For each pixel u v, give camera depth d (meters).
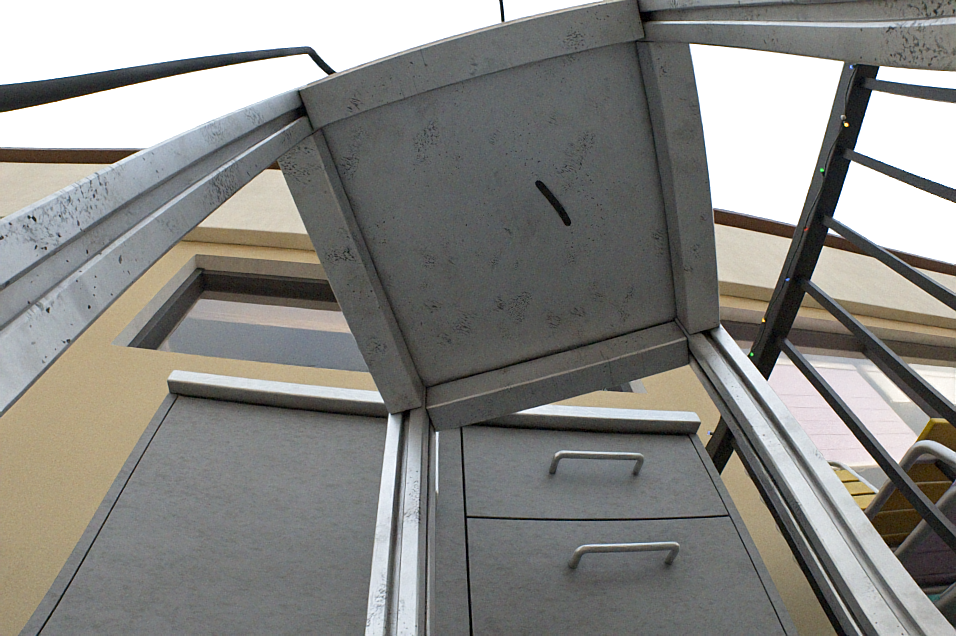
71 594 0.442
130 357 1.666
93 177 0.148
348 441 0.731
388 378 0.525
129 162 0.168
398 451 0.497
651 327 0.555
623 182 0.476
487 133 0.450
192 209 0.208
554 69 0.424
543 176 0.471
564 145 0.458
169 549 0.521
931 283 0.471
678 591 0.565
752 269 3.096
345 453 0.709
